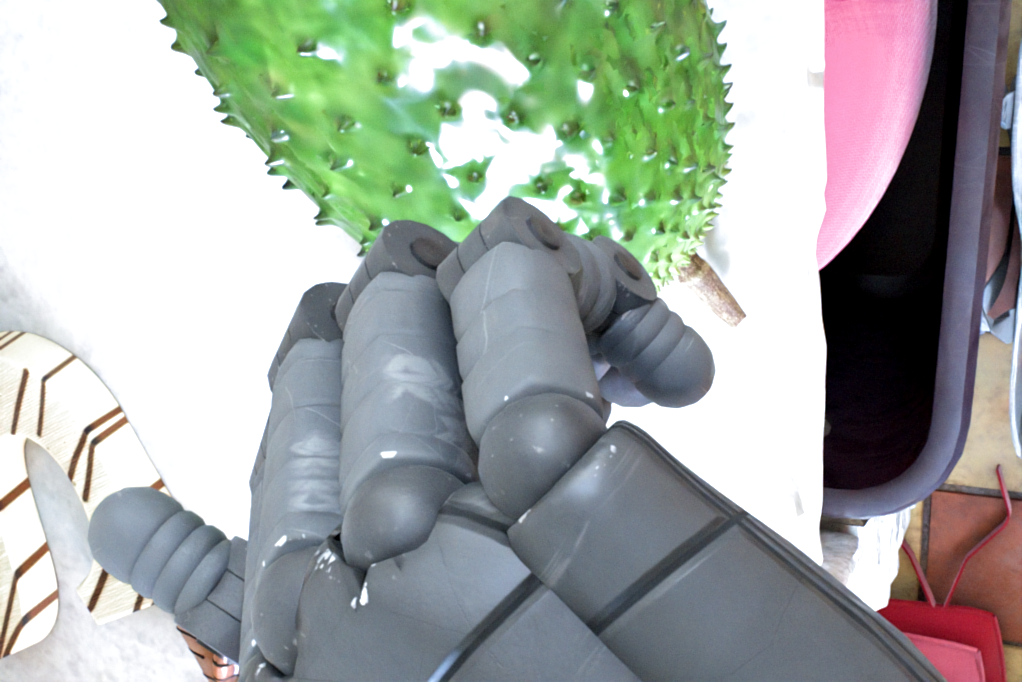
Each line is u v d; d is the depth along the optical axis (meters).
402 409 0.129
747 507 0.347
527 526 0.112
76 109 0.393
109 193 0.399
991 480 1.125
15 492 0.457
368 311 0.143
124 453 0.425
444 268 0.141
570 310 0.130
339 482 0.133
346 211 0.251
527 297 0.127
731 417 0.339
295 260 0.379
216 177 0.380
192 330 0.405
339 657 0.122
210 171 0.380
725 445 0.343
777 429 0.336
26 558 0.462
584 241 0.150
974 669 1.122
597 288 0.146
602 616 0.112
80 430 0.419
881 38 0.588
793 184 0.314
